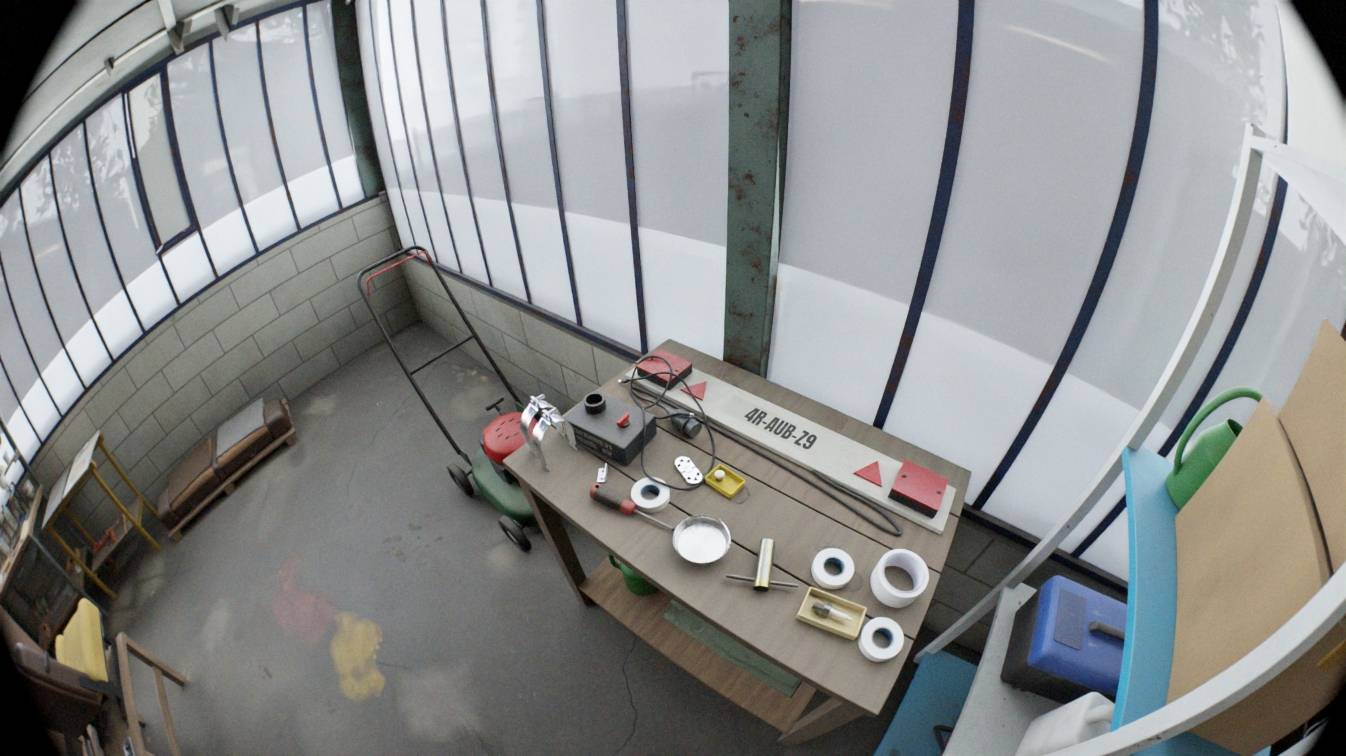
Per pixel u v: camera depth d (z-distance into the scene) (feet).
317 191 6.816
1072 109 1.460
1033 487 2.835
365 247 8.285
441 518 5.744
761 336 3.742
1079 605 1.953
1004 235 2.175
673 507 2.864
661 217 3.879
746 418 3.421
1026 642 2.083
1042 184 1.841
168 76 2.443
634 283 4.602
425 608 4.649
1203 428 1.572
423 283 8.659
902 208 2.538
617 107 3.435
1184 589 0.925
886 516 2.699
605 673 4.208
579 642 4.484
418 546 5.355
